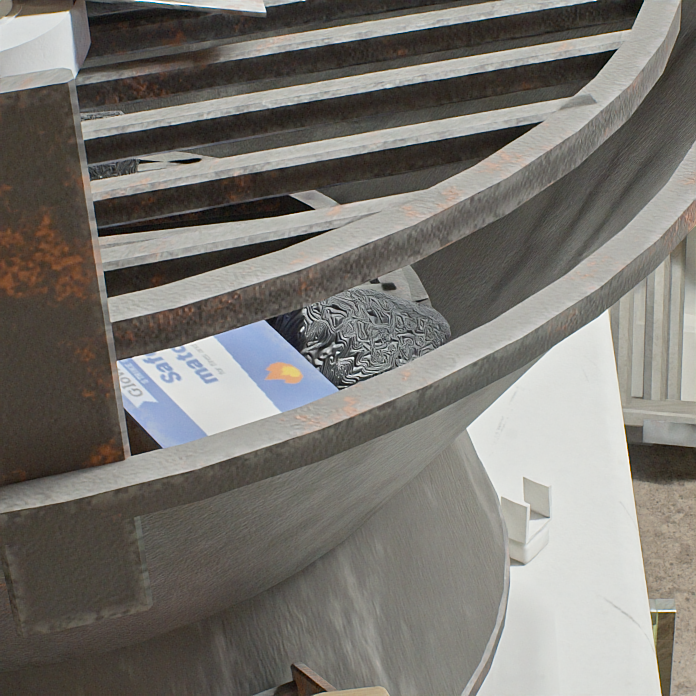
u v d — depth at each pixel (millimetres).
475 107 473
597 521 749
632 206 353
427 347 405
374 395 273
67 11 329
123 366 361
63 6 331
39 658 348
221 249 278
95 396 255
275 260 272
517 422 813
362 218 283
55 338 248
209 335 267
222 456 262
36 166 233
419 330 405
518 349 286
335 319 393
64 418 255
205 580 329
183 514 276
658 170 355
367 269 278
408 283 467
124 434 260
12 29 323
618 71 325
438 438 326
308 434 266
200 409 358
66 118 231
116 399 256
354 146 304
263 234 280
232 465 262
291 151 303
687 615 2105
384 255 279
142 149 318
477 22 351
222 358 376
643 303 2434
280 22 365
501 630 455
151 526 277
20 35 320
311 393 377
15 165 232
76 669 365
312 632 390
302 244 276
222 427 356
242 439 265
